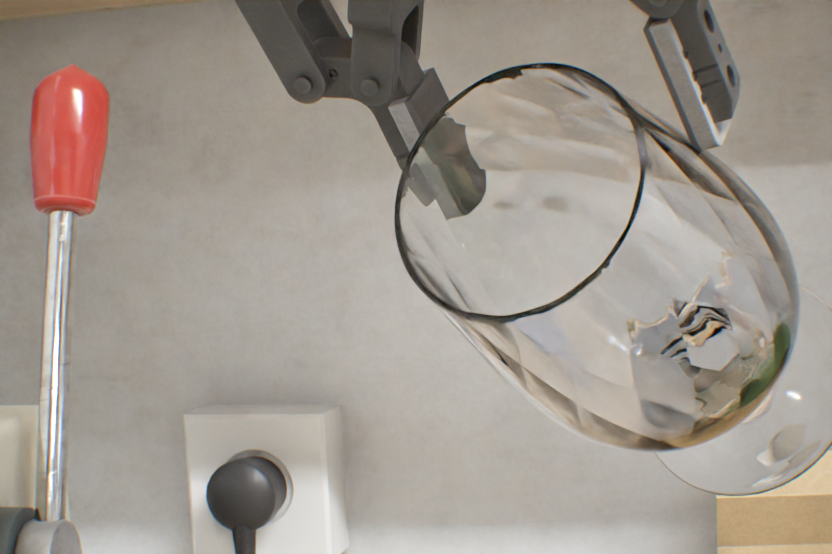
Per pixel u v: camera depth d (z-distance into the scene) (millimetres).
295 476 953
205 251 994
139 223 1003
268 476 930
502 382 957
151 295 1005
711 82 425
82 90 706
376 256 969
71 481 1029
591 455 948
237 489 927
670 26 417
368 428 979
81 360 1020
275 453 955
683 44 421
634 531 946
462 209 464
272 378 991
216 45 982
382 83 449
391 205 964
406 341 969
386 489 979
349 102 965
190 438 967
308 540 955
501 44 941
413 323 967
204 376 1001
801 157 905
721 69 423
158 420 1011
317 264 978
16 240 1025
